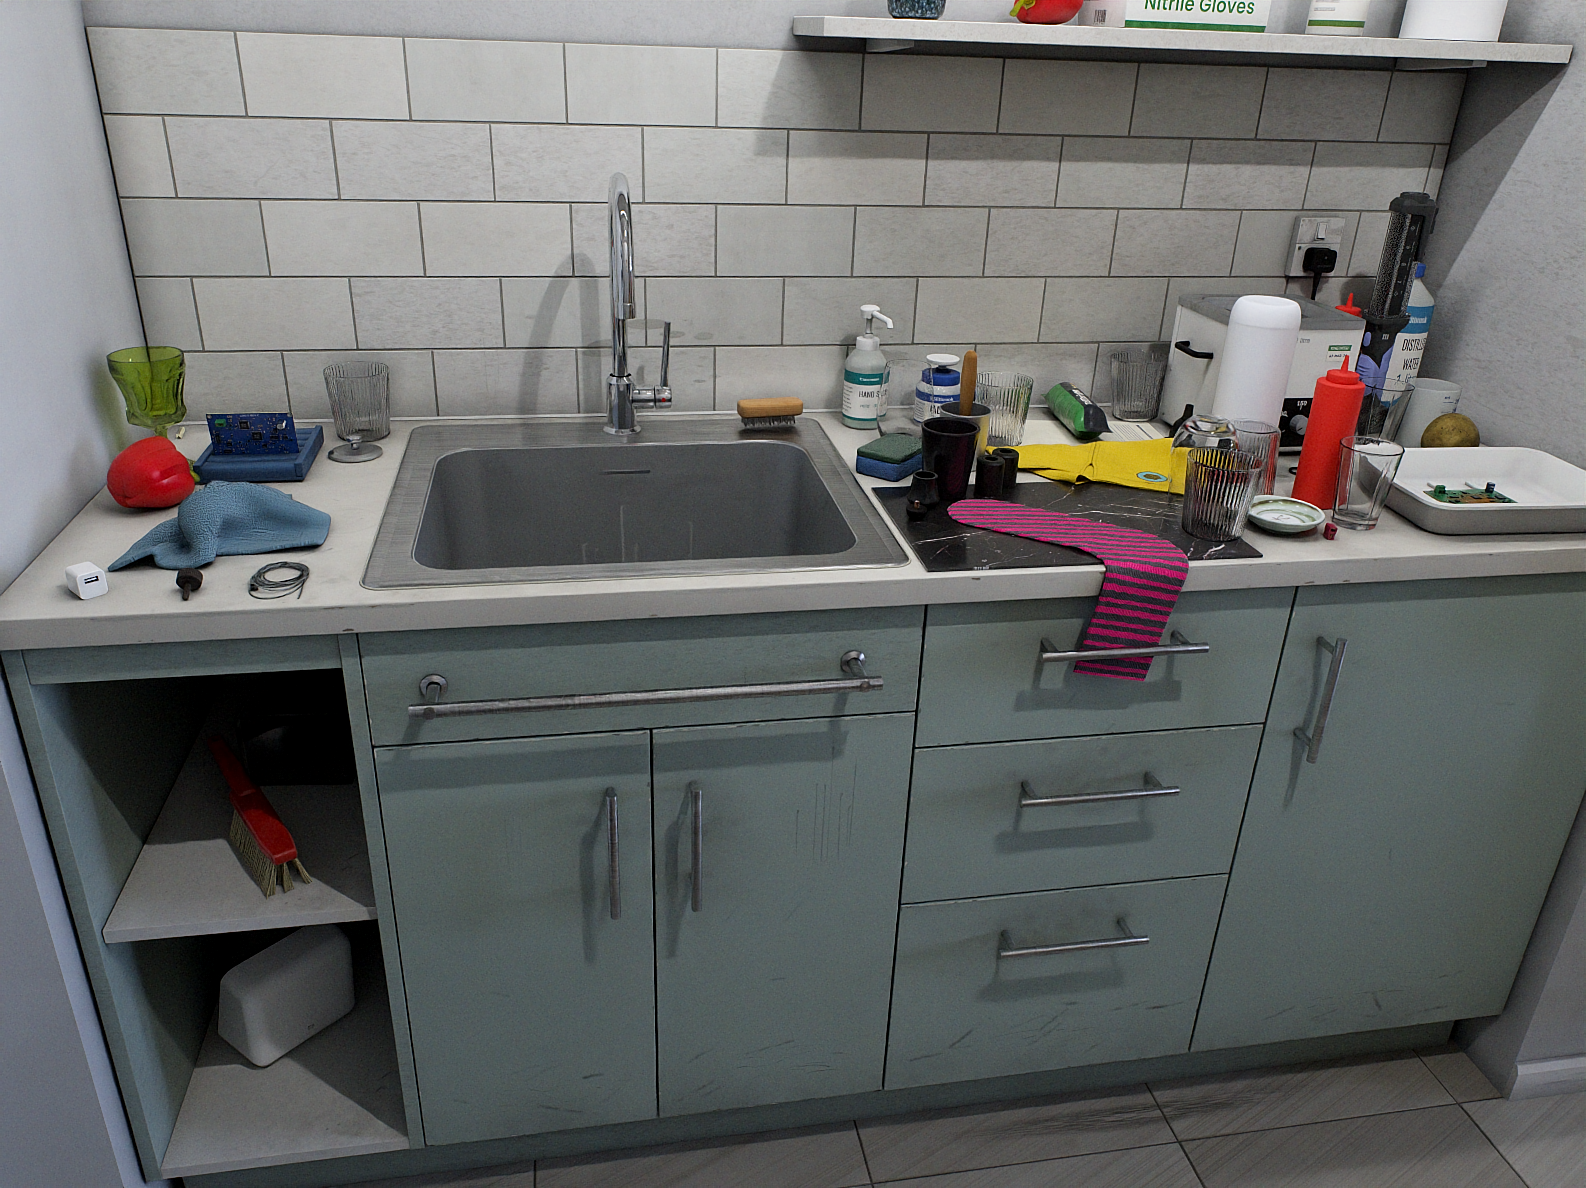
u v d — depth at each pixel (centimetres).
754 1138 170.4
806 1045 157.4
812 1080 160.3
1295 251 184.2
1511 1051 179.7
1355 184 183.1
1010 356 184.8
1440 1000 176.5
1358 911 165.4
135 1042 141.0
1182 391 175.4
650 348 174.4
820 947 150.7
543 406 175.1
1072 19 166.3
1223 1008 168.8
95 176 147.2
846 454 165.0
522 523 166.7
